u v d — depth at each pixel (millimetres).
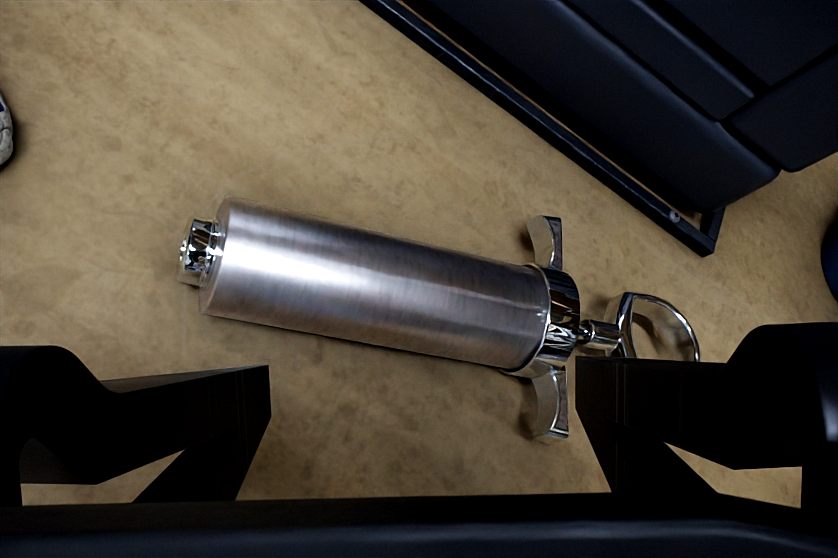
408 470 239
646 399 108
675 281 320
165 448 102
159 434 100
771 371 75
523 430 262
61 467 81
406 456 240
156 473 206
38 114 225
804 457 70
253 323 233
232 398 126
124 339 214
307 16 282
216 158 246
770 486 304
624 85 289
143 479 204
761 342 76
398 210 270
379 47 292
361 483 230
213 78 256
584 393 137
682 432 96
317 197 258
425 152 285
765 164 295
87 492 197
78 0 243
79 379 82
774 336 74
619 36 273
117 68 241
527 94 319
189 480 117
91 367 208
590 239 307
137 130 237
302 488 222
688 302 319
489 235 285
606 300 299
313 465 226
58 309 209
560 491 260
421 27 296
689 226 325
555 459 264
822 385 68
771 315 340
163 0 257
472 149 296
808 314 351
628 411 115
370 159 273
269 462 220
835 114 264
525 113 307
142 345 216
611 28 272
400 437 241
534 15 280
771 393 75
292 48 274
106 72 239
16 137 220
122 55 244
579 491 264
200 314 226
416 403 248
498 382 264
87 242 219
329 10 288
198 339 223
